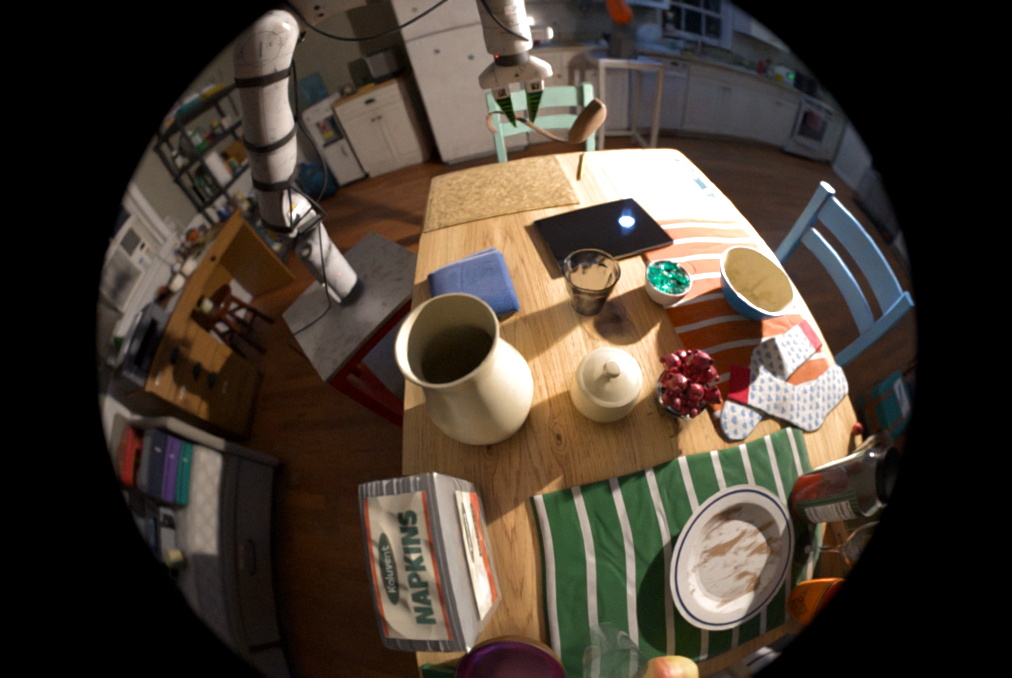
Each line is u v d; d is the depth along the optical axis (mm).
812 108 1396
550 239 564
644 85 1799
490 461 384
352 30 1451
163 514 504
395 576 186
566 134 2336
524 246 578
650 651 216
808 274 1277
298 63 1551
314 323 727
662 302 443
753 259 420
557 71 1745
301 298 796
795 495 259
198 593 427
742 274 443
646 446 360
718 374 385
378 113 1987
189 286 961
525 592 291
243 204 1659
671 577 254
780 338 387
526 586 295
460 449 398
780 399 338
